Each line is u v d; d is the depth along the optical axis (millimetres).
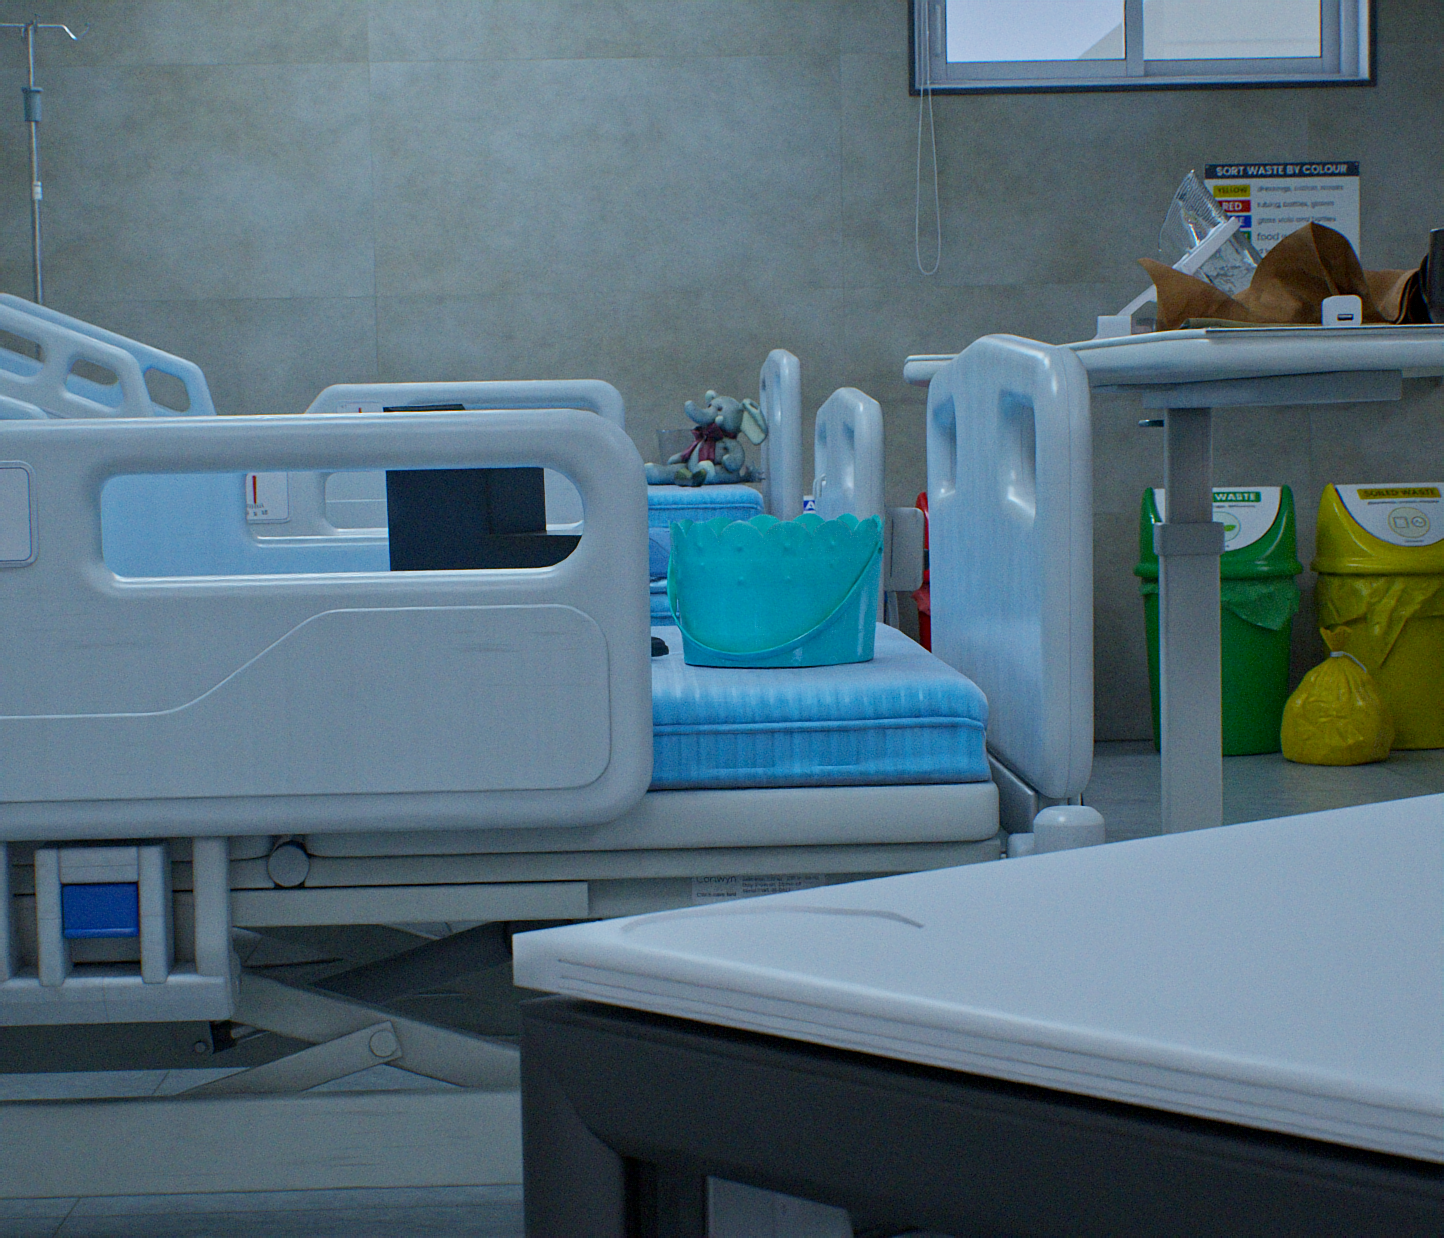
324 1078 2724
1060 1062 878
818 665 2707
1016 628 2670
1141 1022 883
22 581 2428
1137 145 8111
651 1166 1047
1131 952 1001
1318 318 2881
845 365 8129
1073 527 2490
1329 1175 814
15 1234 3310
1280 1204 824
